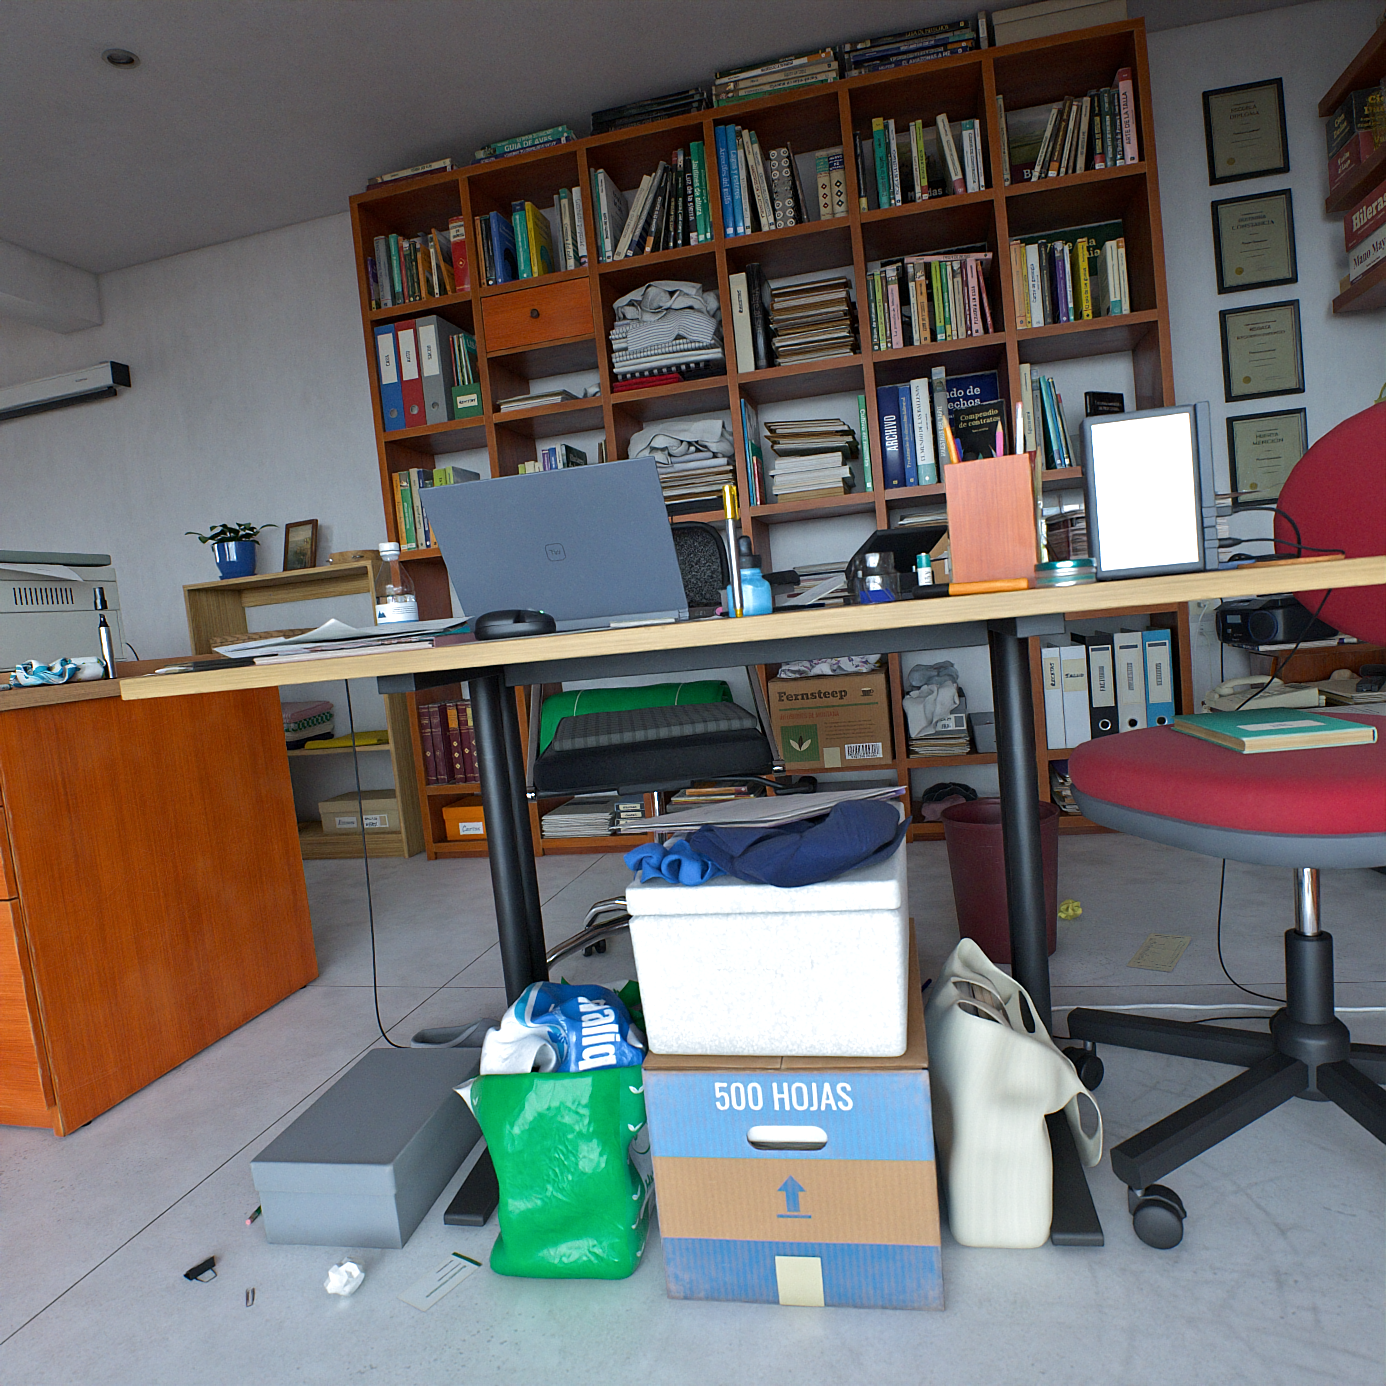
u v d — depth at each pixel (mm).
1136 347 2787
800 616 953
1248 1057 1181
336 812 3401
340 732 3651
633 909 998
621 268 2858
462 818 3227
